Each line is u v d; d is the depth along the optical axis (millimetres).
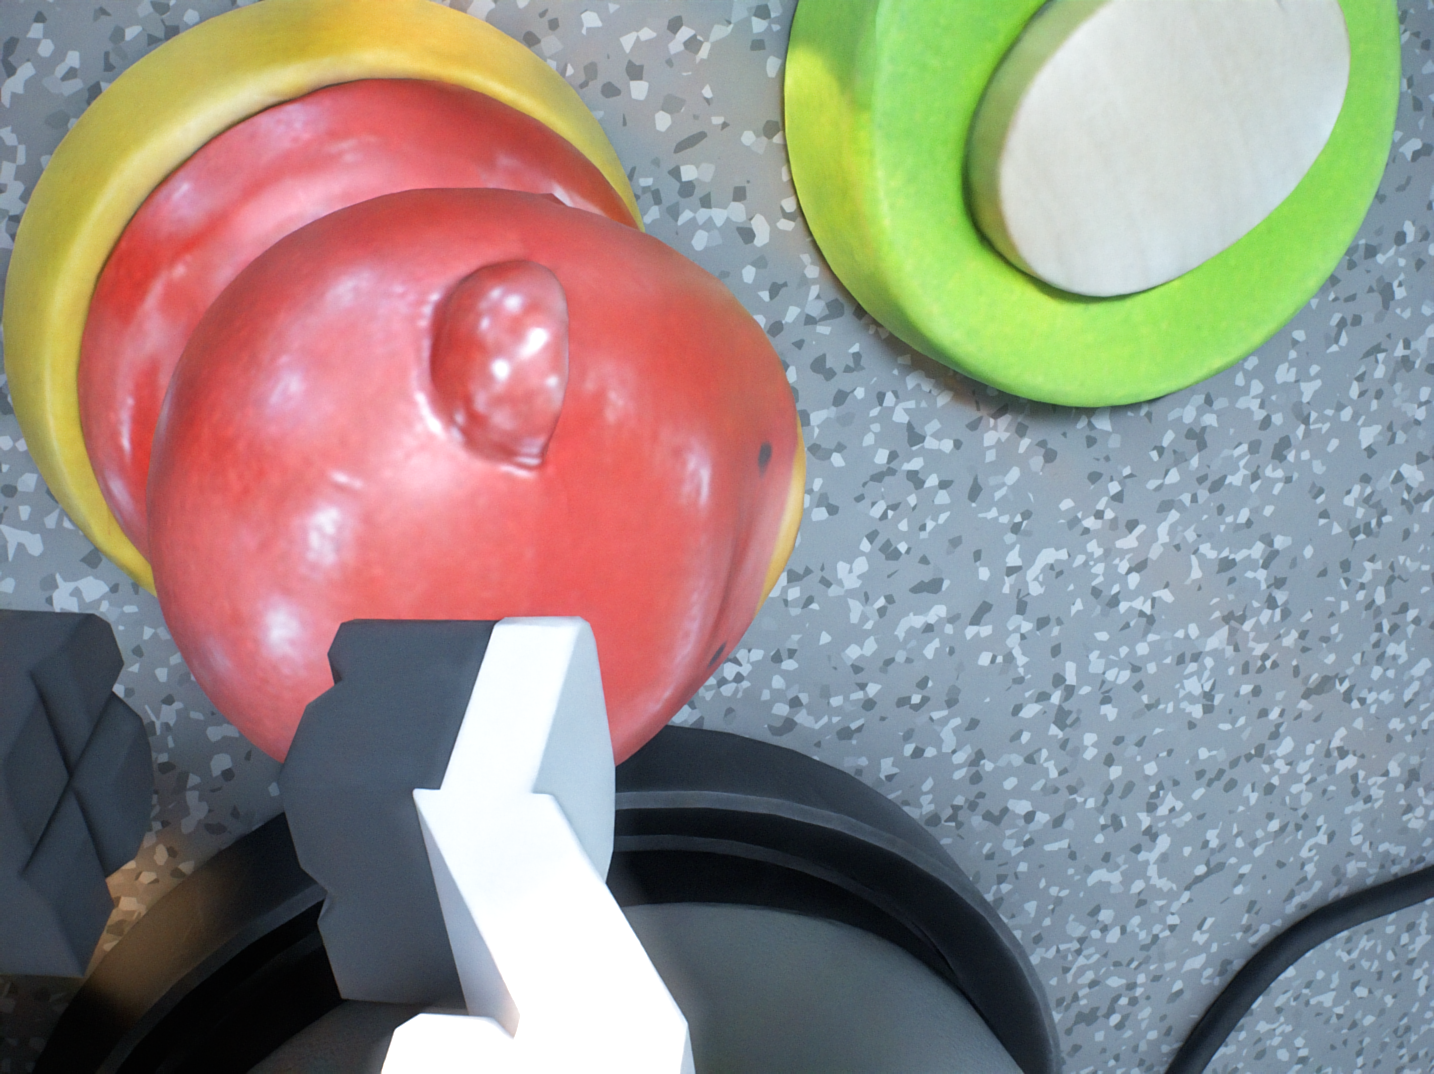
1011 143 277
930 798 357
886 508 330
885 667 343
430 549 203
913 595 339
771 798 317
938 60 277
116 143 249
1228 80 285
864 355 318
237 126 244
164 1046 302
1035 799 366
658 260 222
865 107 277
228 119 247
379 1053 282
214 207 240
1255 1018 412
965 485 334
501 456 203
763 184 301
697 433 215
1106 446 341
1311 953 411
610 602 211
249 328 211
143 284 242
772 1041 282
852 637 338
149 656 296
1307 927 399
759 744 336
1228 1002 400
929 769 355
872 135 279
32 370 255
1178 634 363
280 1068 288
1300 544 365
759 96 295
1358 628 378
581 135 266
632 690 218
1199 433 347
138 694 298
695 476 214
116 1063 294
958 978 356
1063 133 279
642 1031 99
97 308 246
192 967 294
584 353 208
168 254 241
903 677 345
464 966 119
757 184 300
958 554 339
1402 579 377
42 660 128
